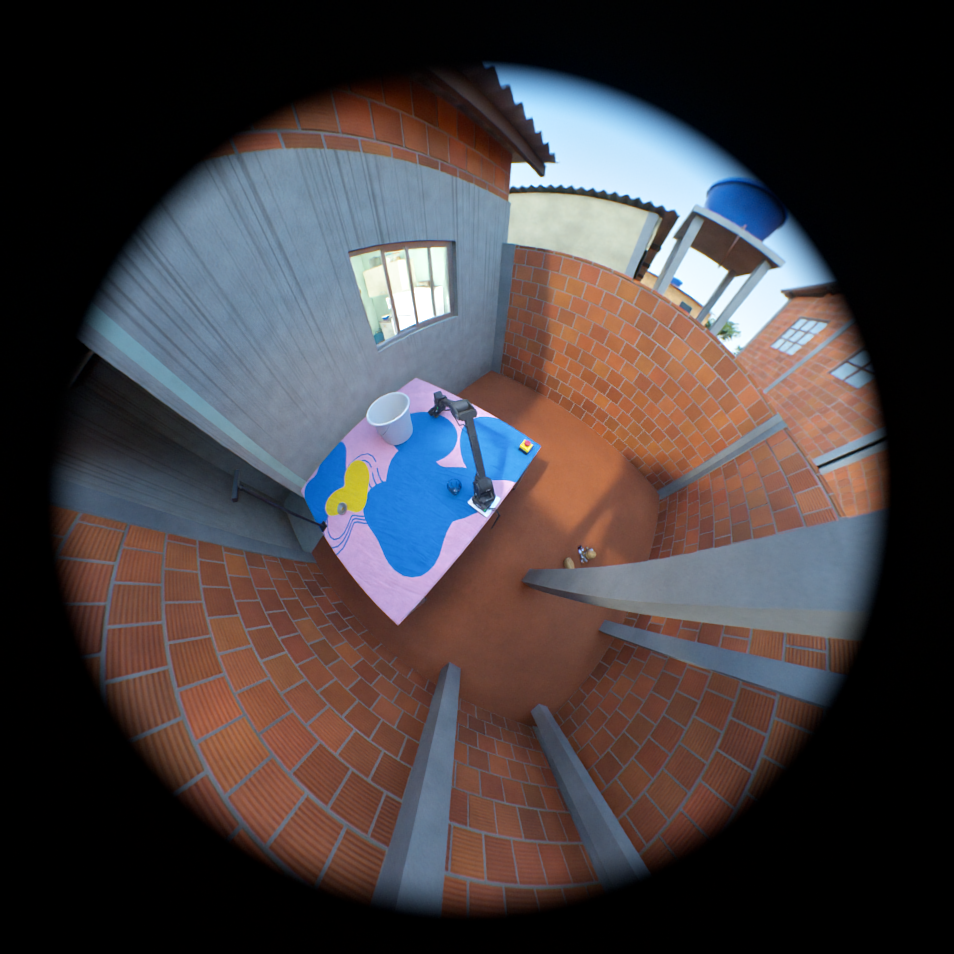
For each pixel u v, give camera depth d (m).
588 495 1.927
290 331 0.448
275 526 1.372
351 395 1.194
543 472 2.027
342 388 1.076
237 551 0.579
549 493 1.936
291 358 0.570
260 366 0.420
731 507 0.529
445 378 2.040
